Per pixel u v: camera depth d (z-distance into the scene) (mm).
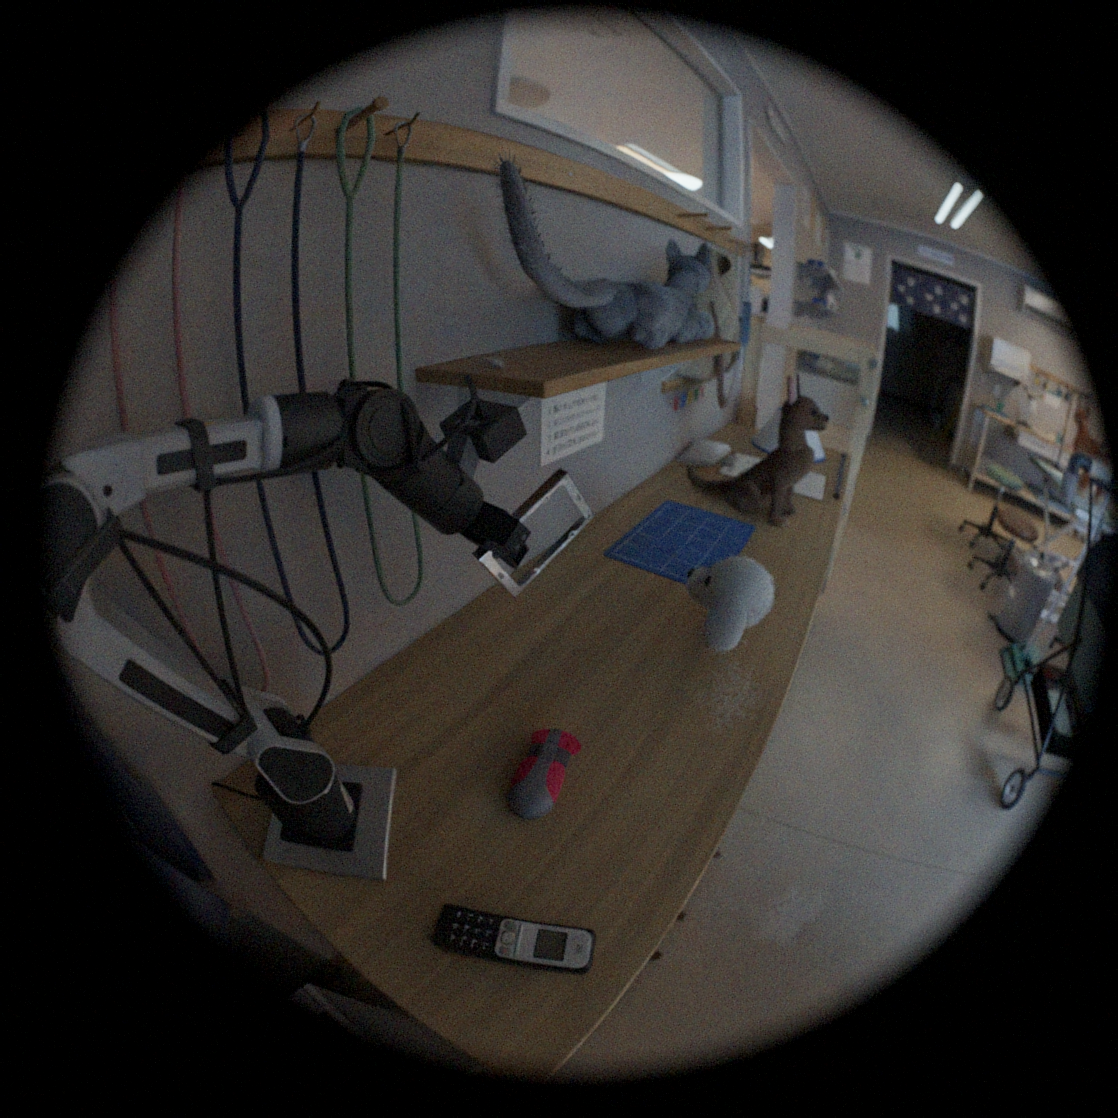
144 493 193
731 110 1108
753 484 1070
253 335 357
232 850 438
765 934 807
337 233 384
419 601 685
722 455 1428
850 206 3111
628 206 773
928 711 1389
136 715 317
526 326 696
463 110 420
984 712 1324
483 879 386
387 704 580
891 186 2159
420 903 352
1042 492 3114
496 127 476
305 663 528
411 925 328
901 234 3202
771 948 768
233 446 242
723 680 640
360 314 456
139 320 242
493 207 545
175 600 315
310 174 320
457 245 527
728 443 1554
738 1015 614
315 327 415
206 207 246
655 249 944
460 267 547
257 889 476
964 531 2718
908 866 879
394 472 348
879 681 1556
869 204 2829
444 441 351
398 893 357
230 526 401
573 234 704
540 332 728
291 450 274
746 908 883
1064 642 960
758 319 8245
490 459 419
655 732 563
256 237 310
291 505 462
